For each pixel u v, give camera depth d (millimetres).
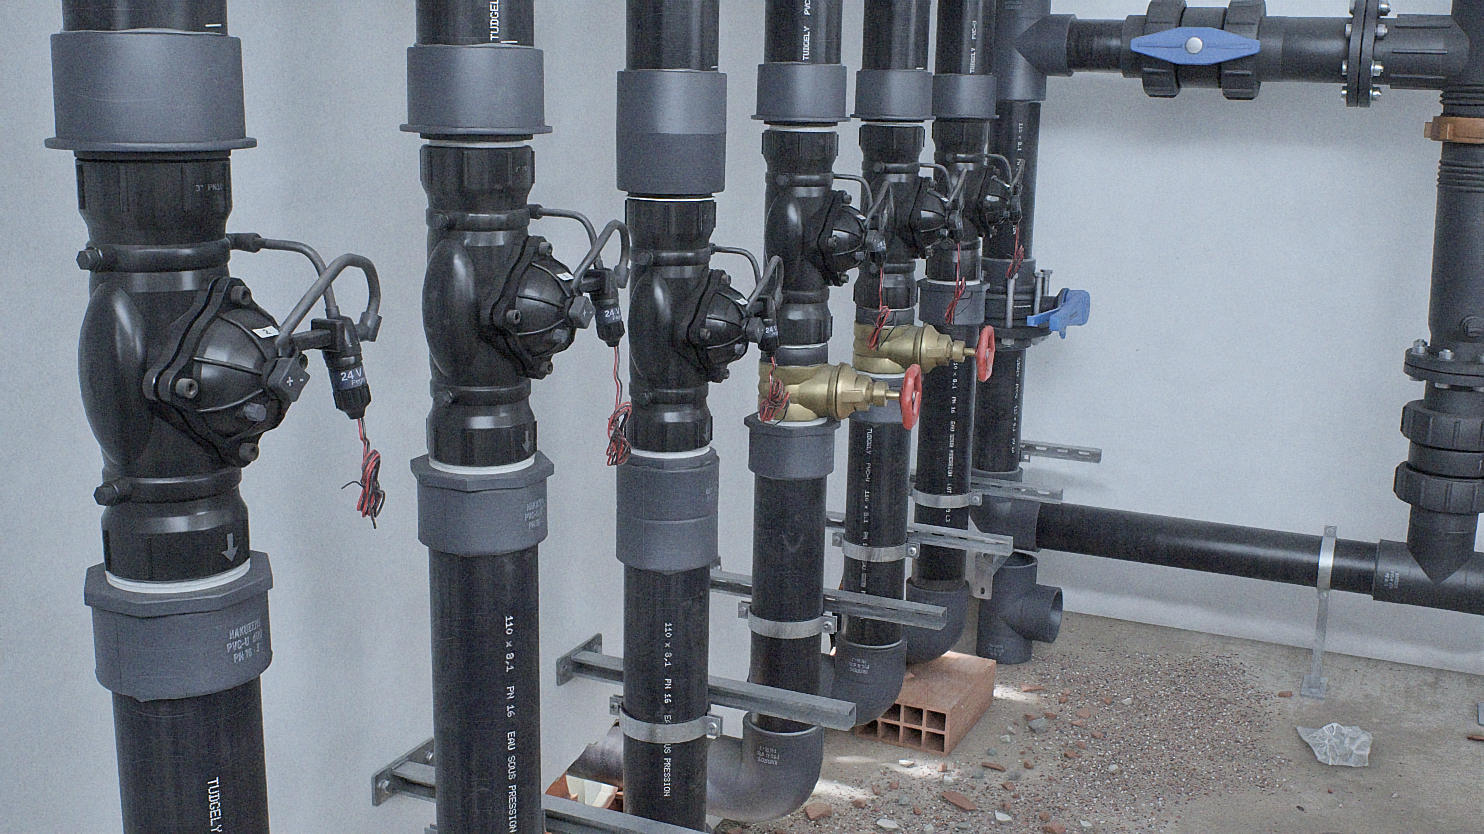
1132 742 3066
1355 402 3454
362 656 1693
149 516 1085
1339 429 3480
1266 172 3439
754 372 2626
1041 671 3432
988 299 3298
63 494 1283
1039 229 3679
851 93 2912
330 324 1135
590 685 2198
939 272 2930
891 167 2508
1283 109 3398
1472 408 2951
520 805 1550
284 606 1562
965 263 2916
